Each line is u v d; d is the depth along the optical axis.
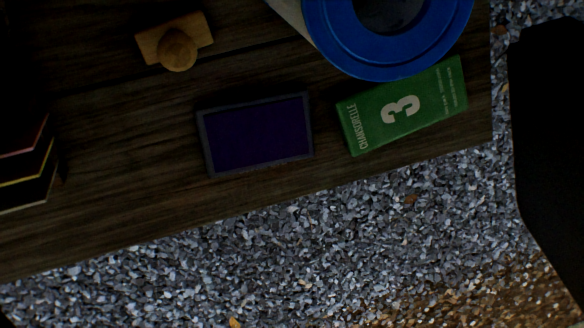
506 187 1.756
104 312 1.553
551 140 0.062
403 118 0.578
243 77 0.531
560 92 0.056
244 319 1.693
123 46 0.489
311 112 0.565
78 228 0.549
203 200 0.573
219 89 0.529
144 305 1.578
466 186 1.709
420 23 0.337
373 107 0.563
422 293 1.850
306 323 1.771
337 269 1.714
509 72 0.070
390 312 1.845
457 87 0.580
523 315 2.031
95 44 0.483
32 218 0.532
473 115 0.620
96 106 0.505
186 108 0.528
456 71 0.572
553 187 0.066
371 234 1.698
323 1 0.316
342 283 1.737
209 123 0.527
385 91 0.559
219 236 1.550
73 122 0.505
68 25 0.471
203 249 1.556
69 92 0.496
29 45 0.469
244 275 1.644
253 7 0.506
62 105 0.496
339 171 0.603
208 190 0.570
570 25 0.063
